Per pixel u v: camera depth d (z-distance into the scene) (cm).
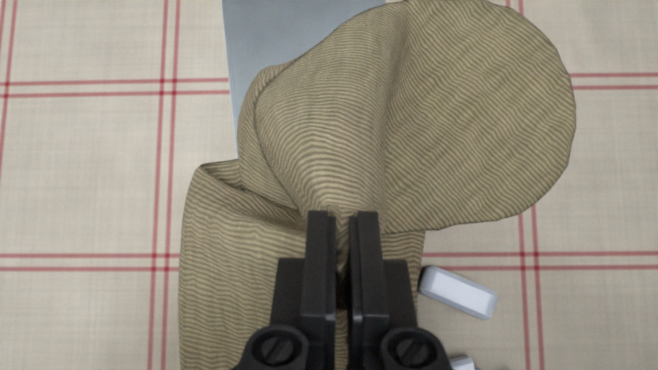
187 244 21.4
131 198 24.3
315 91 18.2
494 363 22.7
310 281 11.6
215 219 19.4
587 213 23.5
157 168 24.5
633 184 23.7
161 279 23.7
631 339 22.7
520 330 22.9
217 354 21.1
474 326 23.0
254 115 19.8
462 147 23.7
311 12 25.2
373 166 17.0
